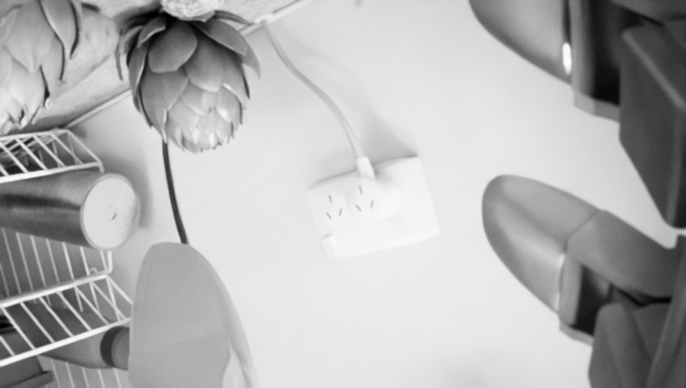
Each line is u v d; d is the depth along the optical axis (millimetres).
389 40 639
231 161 800
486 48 575
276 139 752
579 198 142
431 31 608
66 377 1110
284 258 774
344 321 734
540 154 561
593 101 109
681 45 77
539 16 109
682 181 78
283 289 783
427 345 671
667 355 52
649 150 87
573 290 139
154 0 583
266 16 704
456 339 648
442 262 645
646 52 83
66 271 1055
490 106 584
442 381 665
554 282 141
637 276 121
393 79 645
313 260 748
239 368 104
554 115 545
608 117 109
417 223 620
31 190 880
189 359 99
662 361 53
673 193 81
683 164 77
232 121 603
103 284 999
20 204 891
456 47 595
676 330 53
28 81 308
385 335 702
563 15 104
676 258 121
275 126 749
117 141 925
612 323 120
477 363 636
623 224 132
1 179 809
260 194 780
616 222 133
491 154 593
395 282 684
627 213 514
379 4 638
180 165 855
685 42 76
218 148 809
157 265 119
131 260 948
